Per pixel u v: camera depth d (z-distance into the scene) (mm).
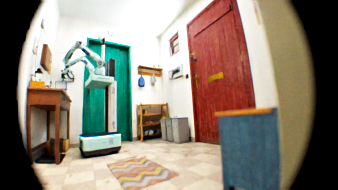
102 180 1009
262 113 592
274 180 516
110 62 2138
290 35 404
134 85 3105
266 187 542
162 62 3526
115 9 2574
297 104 388
